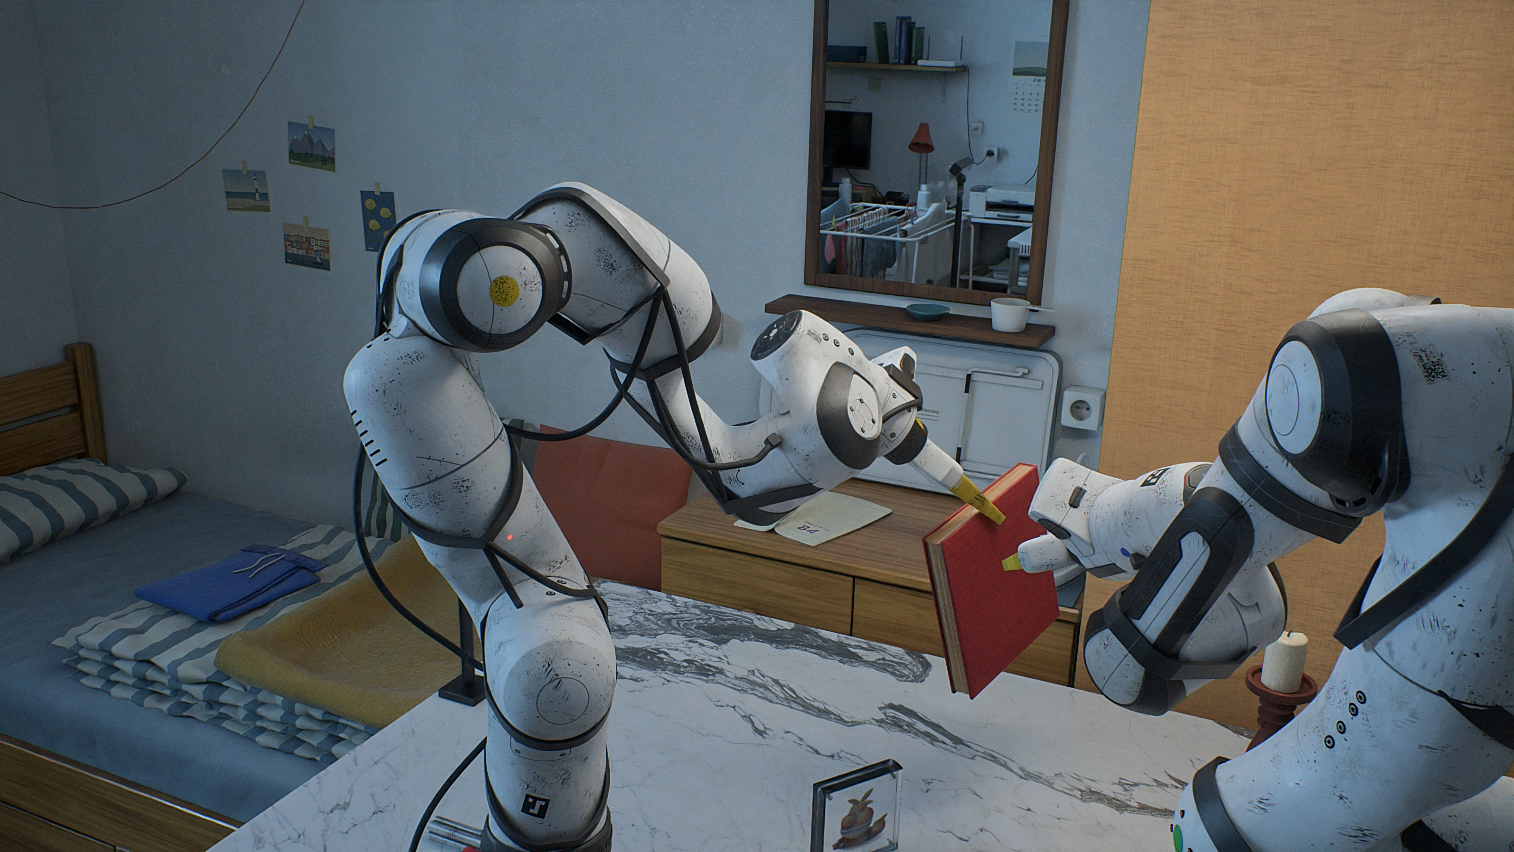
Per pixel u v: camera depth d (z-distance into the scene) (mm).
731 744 1683
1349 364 744
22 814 2601
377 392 1035
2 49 3294
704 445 1221
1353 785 820
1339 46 1580
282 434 3368
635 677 1844
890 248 2506
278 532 3261
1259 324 1705
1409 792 801
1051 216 2370
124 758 2443
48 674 2549
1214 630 1086
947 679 1860
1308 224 1648
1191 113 1672
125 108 3301
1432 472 747
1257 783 871
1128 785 1615
